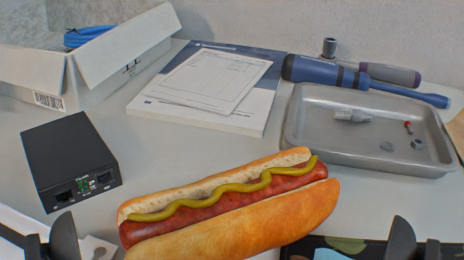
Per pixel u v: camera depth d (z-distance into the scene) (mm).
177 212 212
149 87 415
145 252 190
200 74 441
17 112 379
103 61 368
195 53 496
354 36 533
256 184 224
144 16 438
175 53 523
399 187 297
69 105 369
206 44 531
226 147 340
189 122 366
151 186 292
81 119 324
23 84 351
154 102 387
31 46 544
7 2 581
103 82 398
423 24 485
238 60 480
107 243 219
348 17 521
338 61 484
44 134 302
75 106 366
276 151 337
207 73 444
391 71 457
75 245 129
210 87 414
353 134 357
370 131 363
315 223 226
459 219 261
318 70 429
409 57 520
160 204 223
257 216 212
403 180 305
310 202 223
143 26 433
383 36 518
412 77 449
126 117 377
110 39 381
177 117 367
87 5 545
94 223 255
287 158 255
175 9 601
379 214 271
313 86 400
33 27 564
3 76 362
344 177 308
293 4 537
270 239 214
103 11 540
